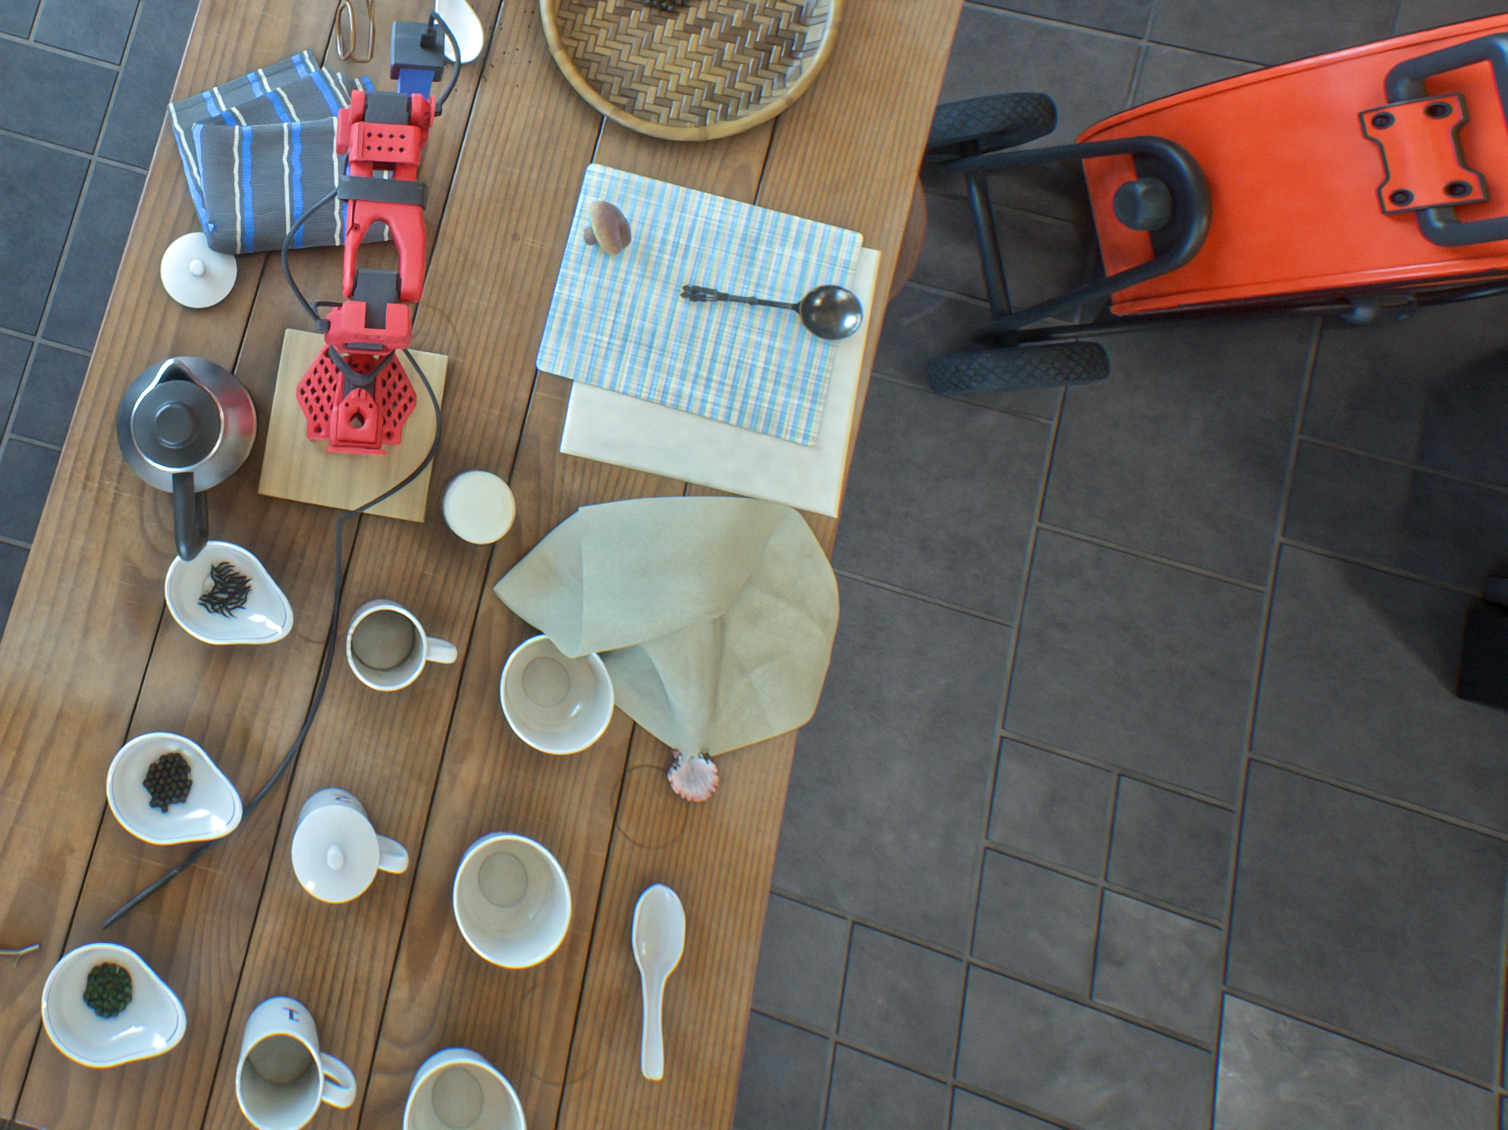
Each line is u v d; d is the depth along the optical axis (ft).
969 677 6.159
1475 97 4.248
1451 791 6.126
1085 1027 5.977
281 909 3.635
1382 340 6.381
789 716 3.706
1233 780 6.117
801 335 3.849
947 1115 5.935
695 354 3.838
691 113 3.932
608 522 3.631
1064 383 5.678
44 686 3.707
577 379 3.826
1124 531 6.253
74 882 3.641
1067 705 6.148
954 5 3.995
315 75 3.870
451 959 3.623
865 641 6.174
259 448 3.800
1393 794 6.121
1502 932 6.067
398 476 3.743
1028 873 6.054
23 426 6.273
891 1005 5.975
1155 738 6.135
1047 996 5.990
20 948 3.619
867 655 6.166
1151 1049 5.972
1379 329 6.388
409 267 3.019
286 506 3.778
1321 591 6.229
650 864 3.659
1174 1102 5.948
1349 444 6.317
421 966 3.620
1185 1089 5.955
